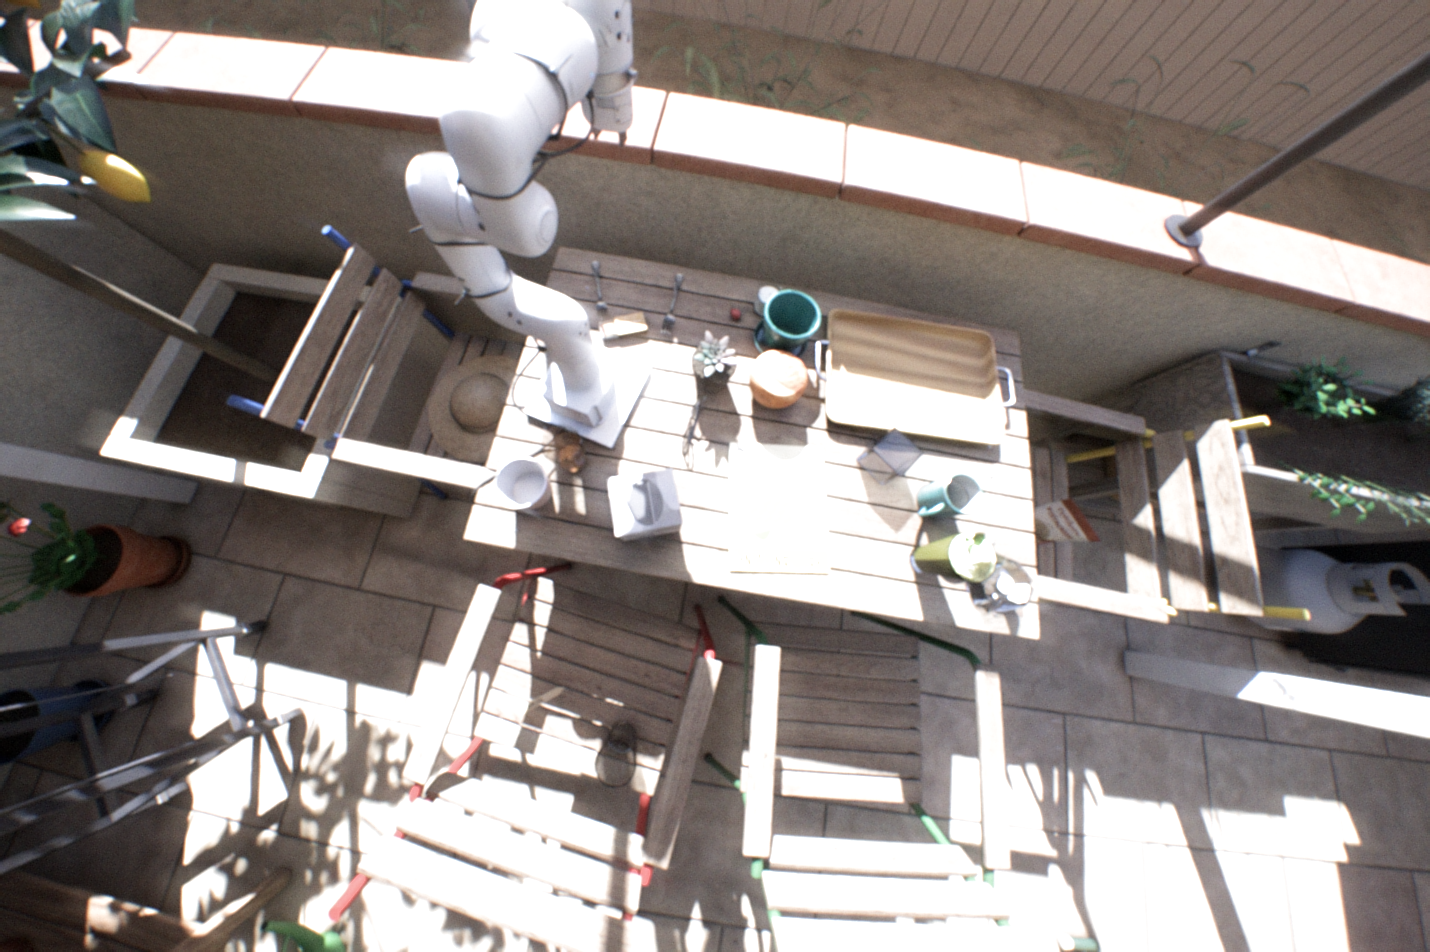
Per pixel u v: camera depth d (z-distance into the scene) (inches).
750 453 33.40
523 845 27.27
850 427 34.67
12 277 41.66
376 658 53.26
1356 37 73.53
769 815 28.64
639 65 89.22
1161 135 92.88
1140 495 39.07
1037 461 47.10
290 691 51.54
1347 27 72.63
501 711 37.39
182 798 47.40
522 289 23.34
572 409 30.43
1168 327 37.91
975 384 36.27
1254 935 48.22
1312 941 48.14
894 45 93.04
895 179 30.98
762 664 31.51
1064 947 46.53
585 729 37.34
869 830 50.39
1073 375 48.13
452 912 45.91
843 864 29.13
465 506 59.52
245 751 49.29
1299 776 53.94
